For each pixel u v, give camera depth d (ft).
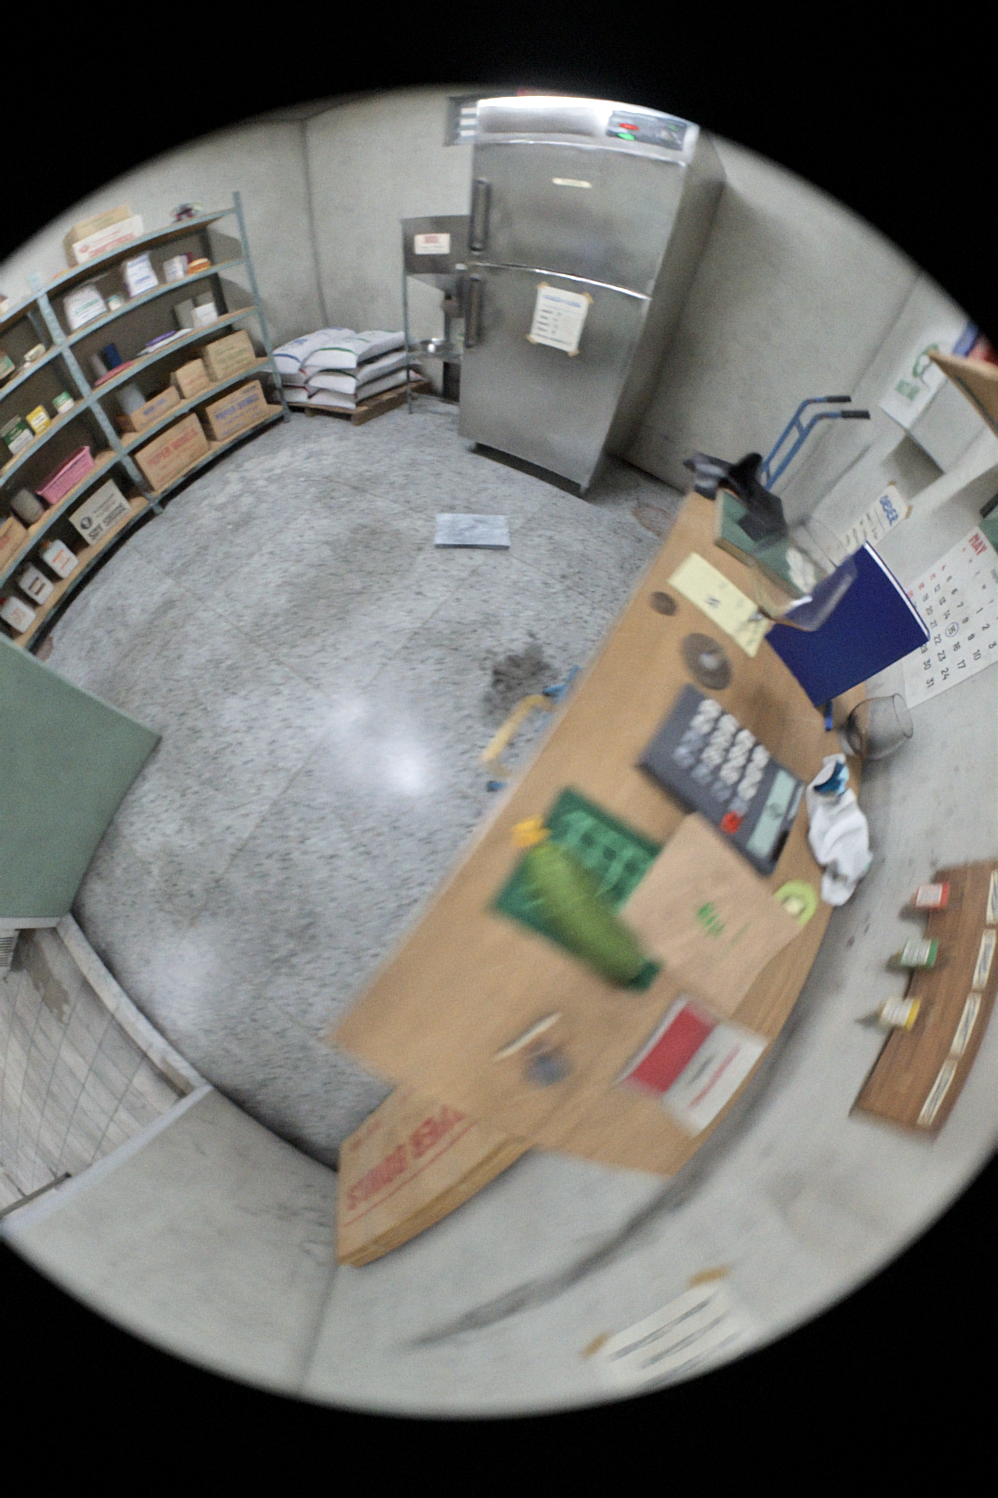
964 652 0.595
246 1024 2.877
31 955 2.642
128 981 2.836
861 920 0.817
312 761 3.715
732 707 1.221
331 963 3.153
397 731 3.838
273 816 3.536
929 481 0.691
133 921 3.071
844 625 0.931
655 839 1.073
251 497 4.969
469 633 4.203
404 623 4.216
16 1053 1.896
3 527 2.225
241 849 3.420
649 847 1.055
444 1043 0.882
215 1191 1.258
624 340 2.336
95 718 2.669
